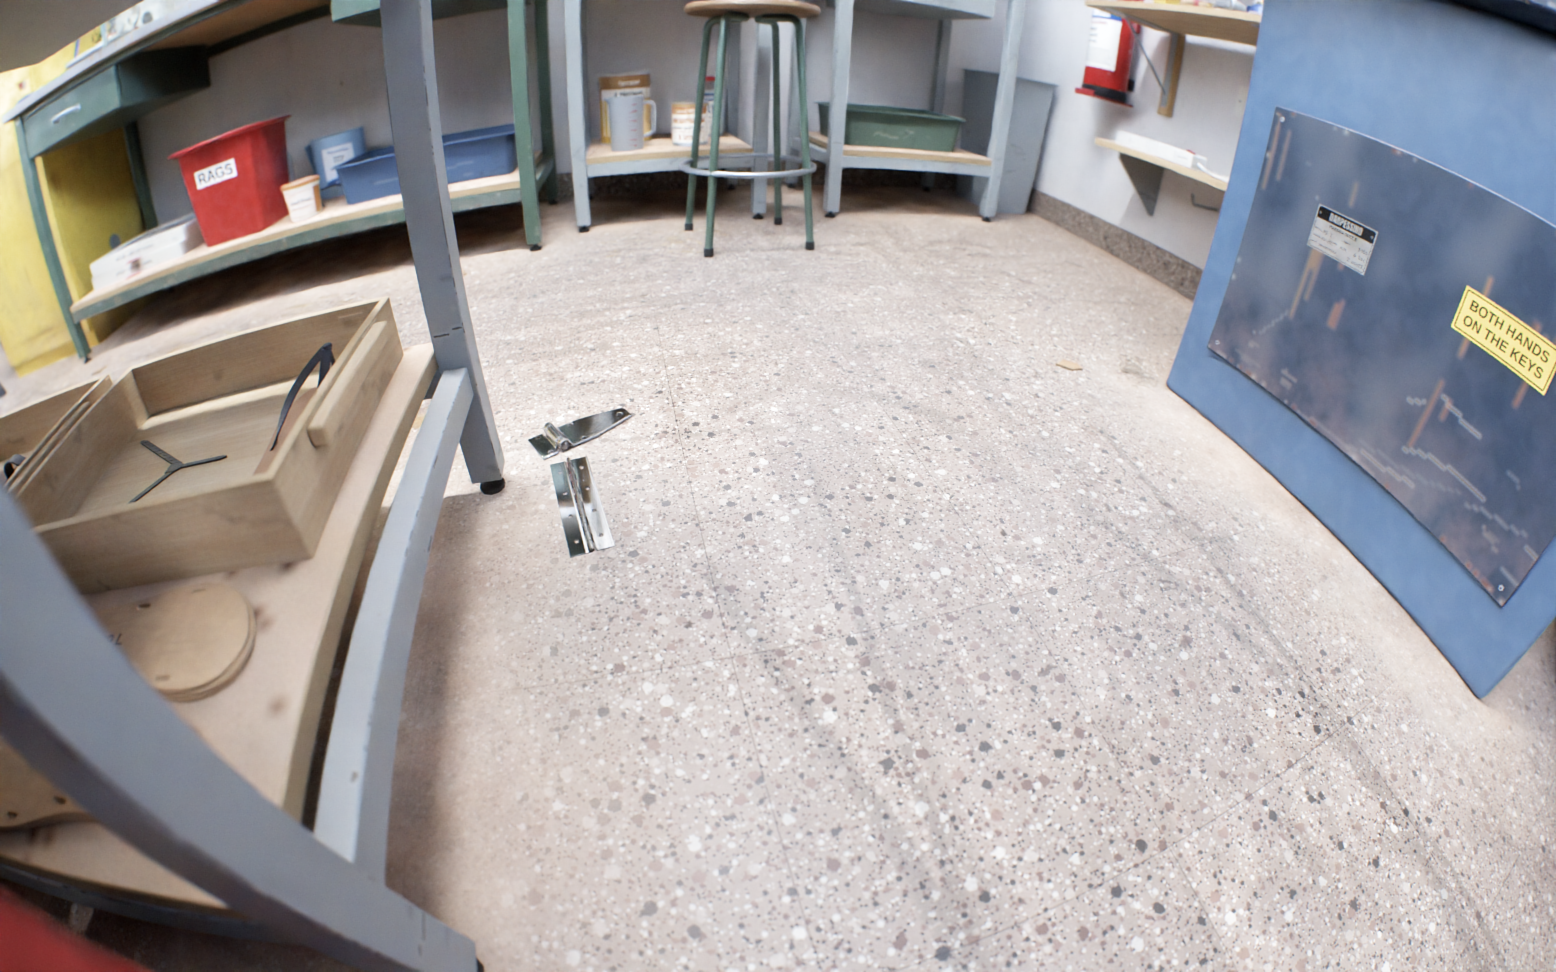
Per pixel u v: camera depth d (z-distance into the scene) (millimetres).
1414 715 465
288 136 1494
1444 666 513
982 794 451
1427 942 264
